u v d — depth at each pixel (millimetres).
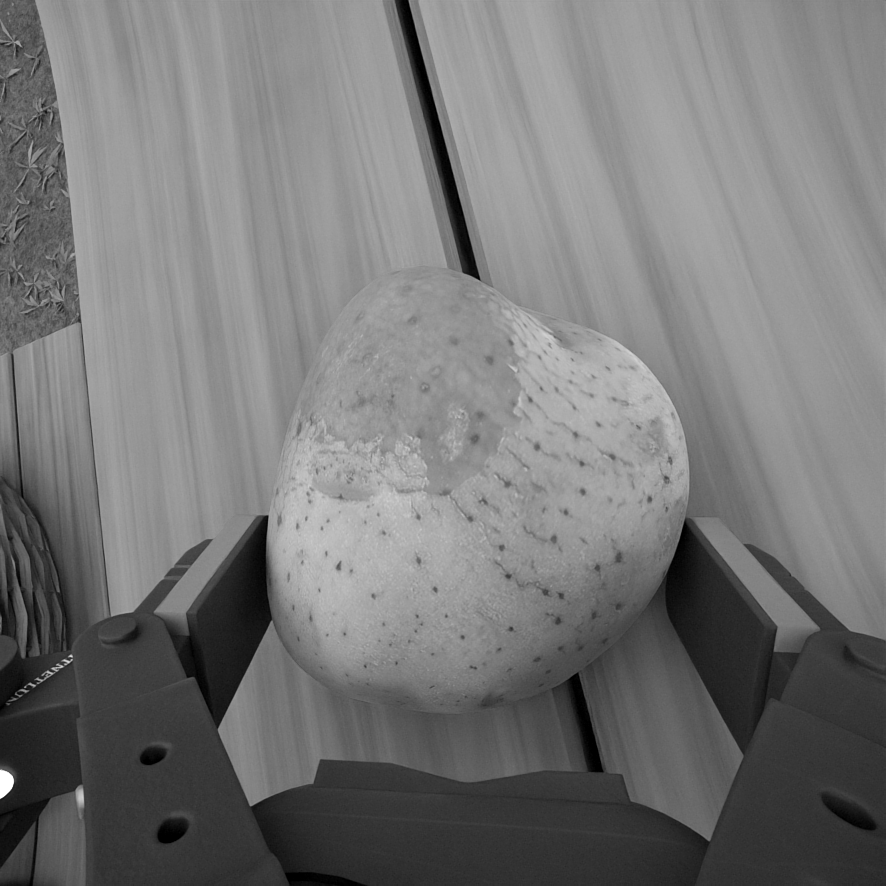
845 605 121
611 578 96
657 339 140
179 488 182
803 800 51
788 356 130
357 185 174
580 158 152
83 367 617
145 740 60
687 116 144
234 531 116
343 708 155
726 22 145
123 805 53
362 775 63
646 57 150
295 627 105
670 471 99
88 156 216
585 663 107
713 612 99
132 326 197
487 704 106
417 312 96
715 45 145
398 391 93
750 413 131
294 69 188
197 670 94
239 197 189
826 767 54
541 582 92
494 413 91
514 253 155
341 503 99
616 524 94
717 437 133
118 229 205
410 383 93
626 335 143
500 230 157
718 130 141
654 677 131
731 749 124
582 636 99
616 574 96
